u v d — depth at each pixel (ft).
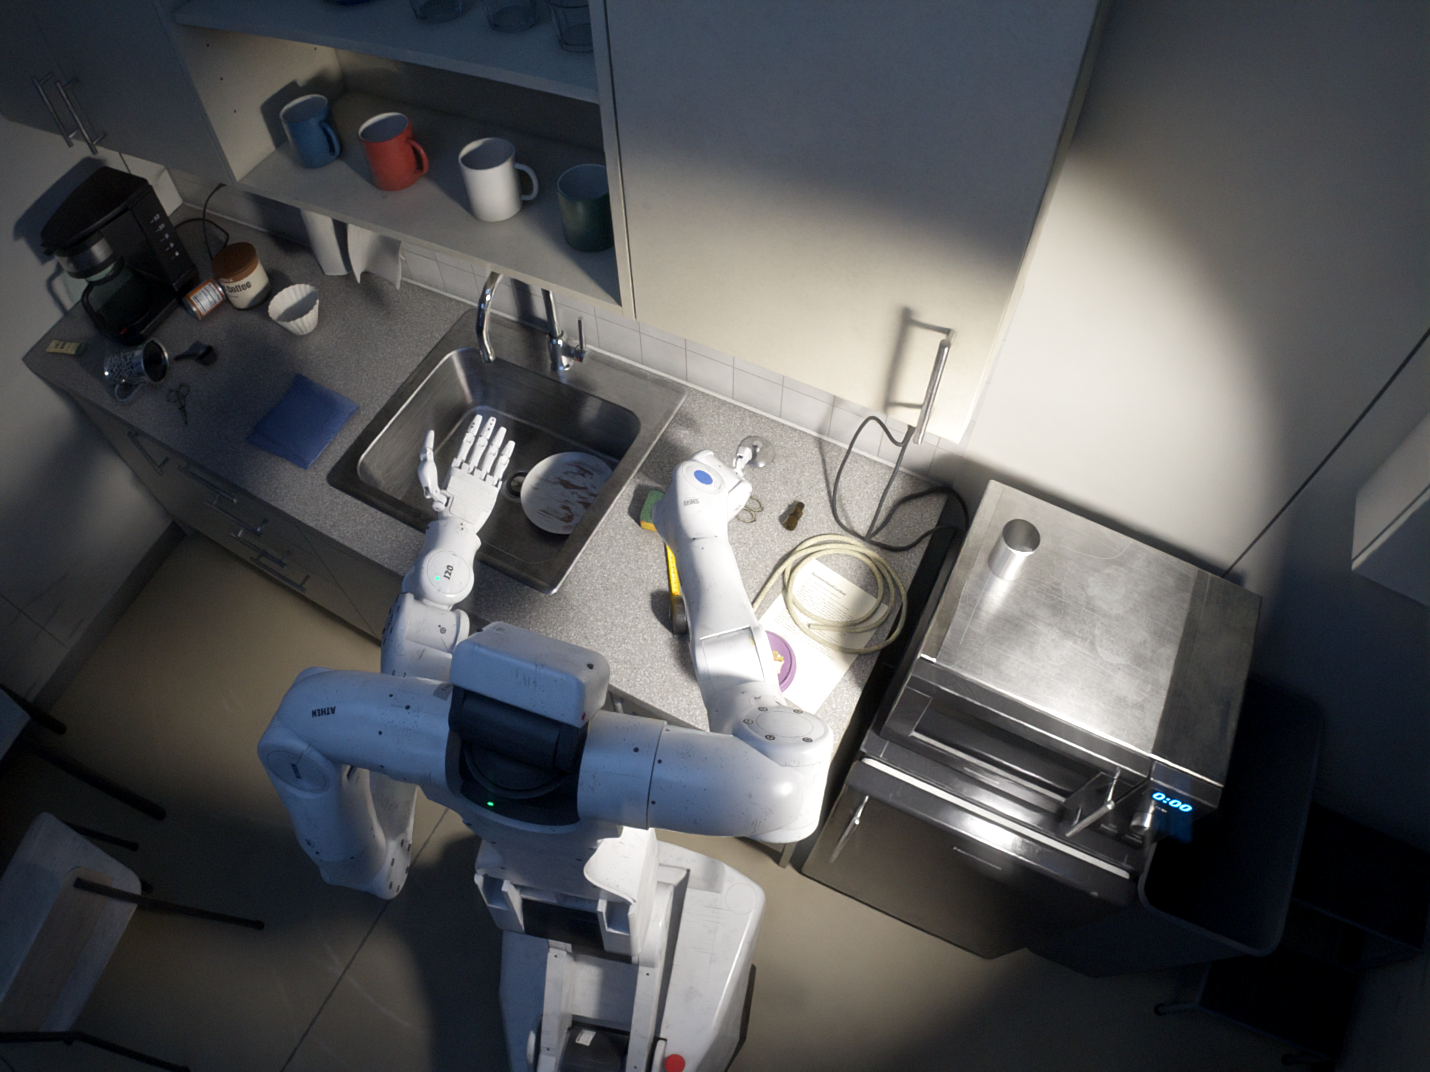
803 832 2.692
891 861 5.499
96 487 7.668
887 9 2.265
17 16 4.272
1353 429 3.595
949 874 5.159
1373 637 4.463
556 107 4.420
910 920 6.590
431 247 4.236
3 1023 4.262
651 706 4.799
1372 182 2.749
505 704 2.557
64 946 4.743
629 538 5.321
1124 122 3.152
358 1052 6.371
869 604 5.041
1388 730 4.967
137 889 5.656
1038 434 4.738
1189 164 3.135
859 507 5.379
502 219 4.255
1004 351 4.414
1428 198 2.656
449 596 3.825
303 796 2.857
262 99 4.495
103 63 4.267
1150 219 3.417
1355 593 4.307
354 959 6.771
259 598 8.575
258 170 4.642
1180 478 4.423
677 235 3.395
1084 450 4.647
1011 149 2.423
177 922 6.897
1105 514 4.938
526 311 6.152
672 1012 5.459
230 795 7.516
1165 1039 6.146
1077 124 3.268
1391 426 3.457
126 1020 6.424
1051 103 2.244
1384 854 5.383
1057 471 4.880
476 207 4.202
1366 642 4.524
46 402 6.817
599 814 2.589
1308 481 3.963
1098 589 4.232
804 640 4.942
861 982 6.594
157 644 8.327
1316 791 5.911
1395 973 5.451
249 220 7.000
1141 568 4.282
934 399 3.221
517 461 6.329
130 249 5.946
